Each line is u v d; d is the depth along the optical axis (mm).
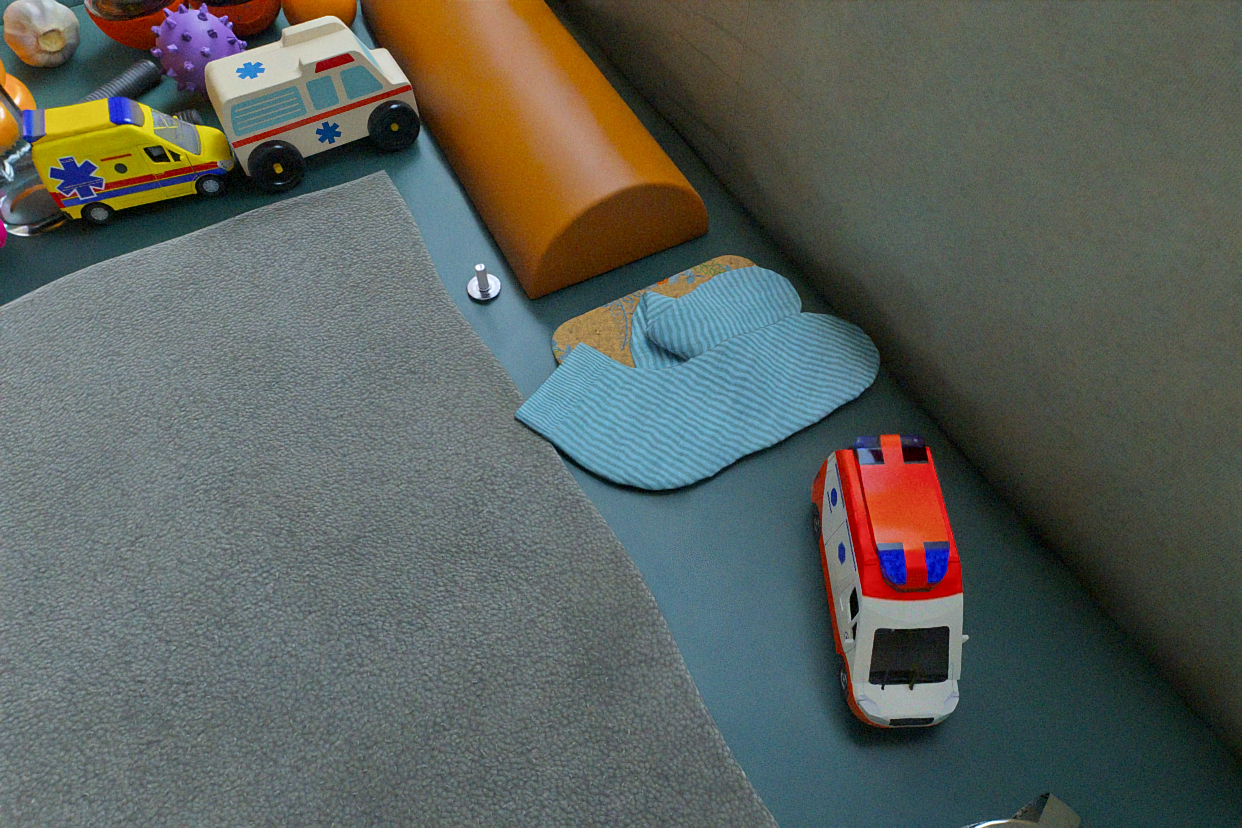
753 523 484
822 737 419
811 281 647
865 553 394
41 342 547
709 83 658
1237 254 342
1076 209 402
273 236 599
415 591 456
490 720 419
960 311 508
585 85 596
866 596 393
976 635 448
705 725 417
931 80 450
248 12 701
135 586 457
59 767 405
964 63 425
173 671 432
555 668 433
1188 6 318
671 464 494
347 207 615
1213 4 310
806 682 434
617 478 492
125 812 396
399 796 400
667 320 528
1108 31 350
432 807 397
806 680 435
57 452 502
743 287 570
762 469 503
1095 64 362
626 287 582
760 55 581
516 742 413
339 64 588
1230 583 414
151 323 556
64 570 461
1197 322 370
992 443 534
